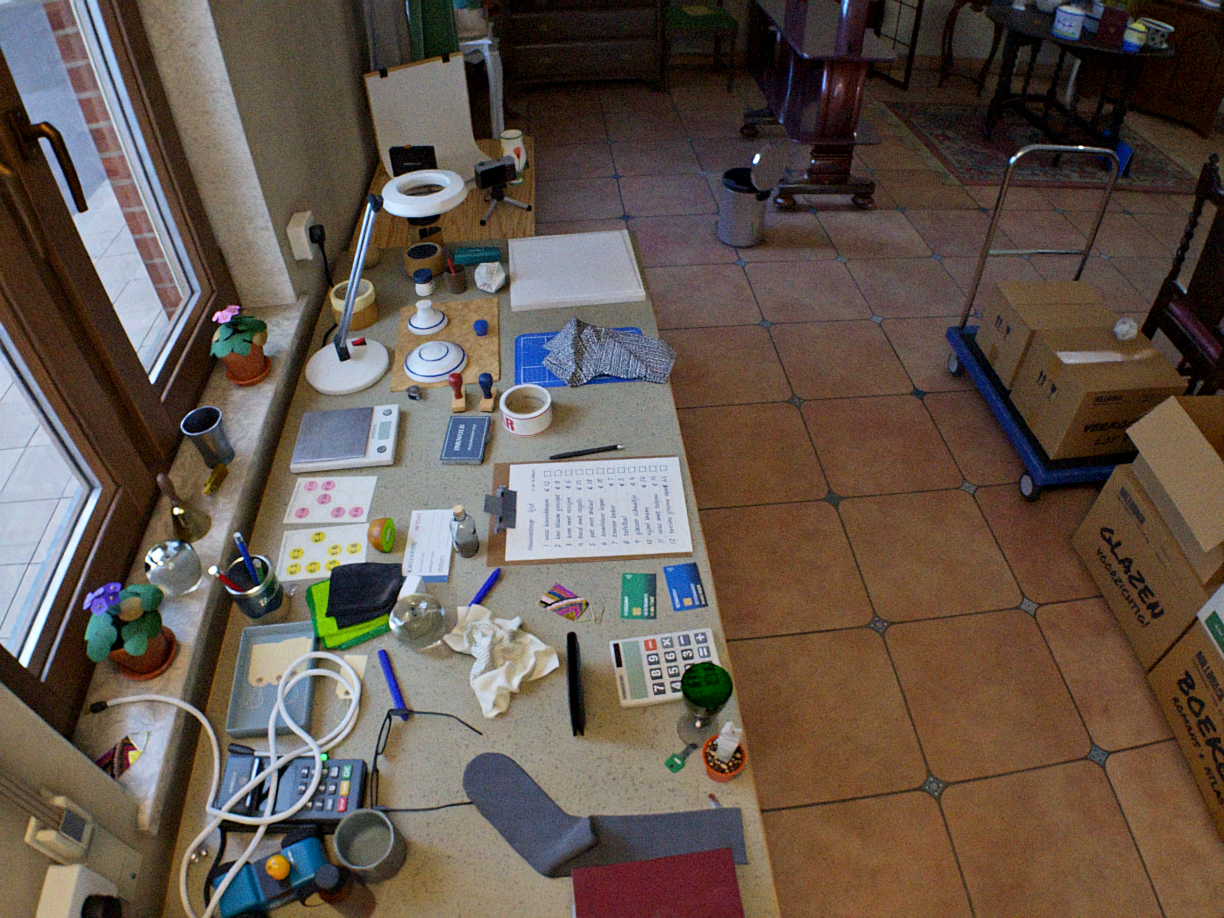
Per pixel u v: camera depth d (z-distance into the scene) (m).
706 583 1.183
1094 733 1.733
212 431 1.213
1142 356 2.075
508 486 1.328
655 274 3.174
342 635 1.106
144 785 0.879
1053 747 1.716
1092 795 1.624
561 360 1.537
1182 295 2.168
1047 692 1.820
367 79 2.104
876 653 1.924
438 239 1.867
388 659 1.088
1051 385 2.119
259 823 0.874
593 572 1.202
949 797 1.650
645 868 0.809
